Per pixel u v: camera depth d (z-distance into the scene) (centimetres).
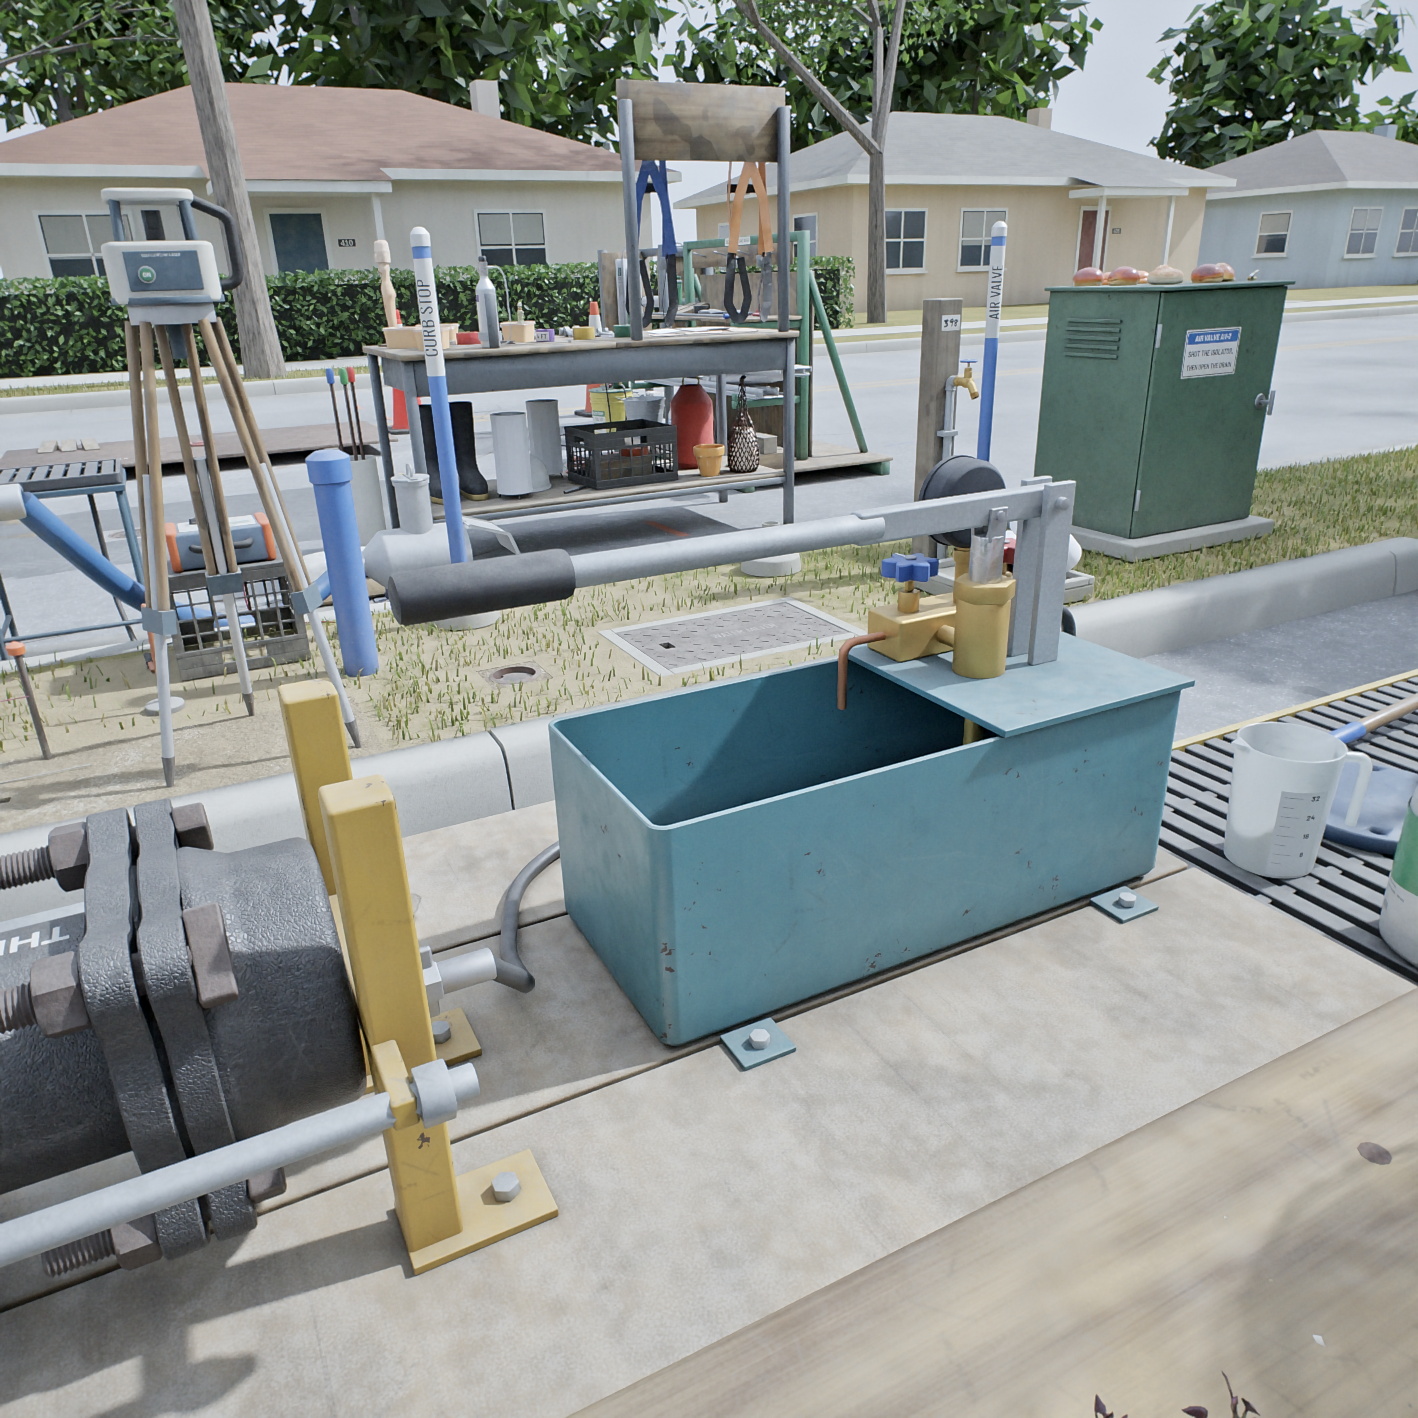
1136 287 340.8
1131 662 85.7
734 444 483.8
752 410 652.3
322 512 262.1
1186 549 369.2
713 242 641.8
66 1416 48.9
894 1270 32.0
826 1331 30.2
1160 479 360.9
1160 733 82.6
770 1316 30.8
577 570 65.2
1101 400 364.1
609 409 733.0
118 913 49.0
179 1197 43.6
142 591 297.2
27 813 210.1
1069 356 372.7
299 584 218.7
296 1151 45.4
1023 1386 28.6
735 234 443.1
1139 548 358.1
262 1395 49.5
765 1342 30.0
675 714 84.7
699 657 284.9
